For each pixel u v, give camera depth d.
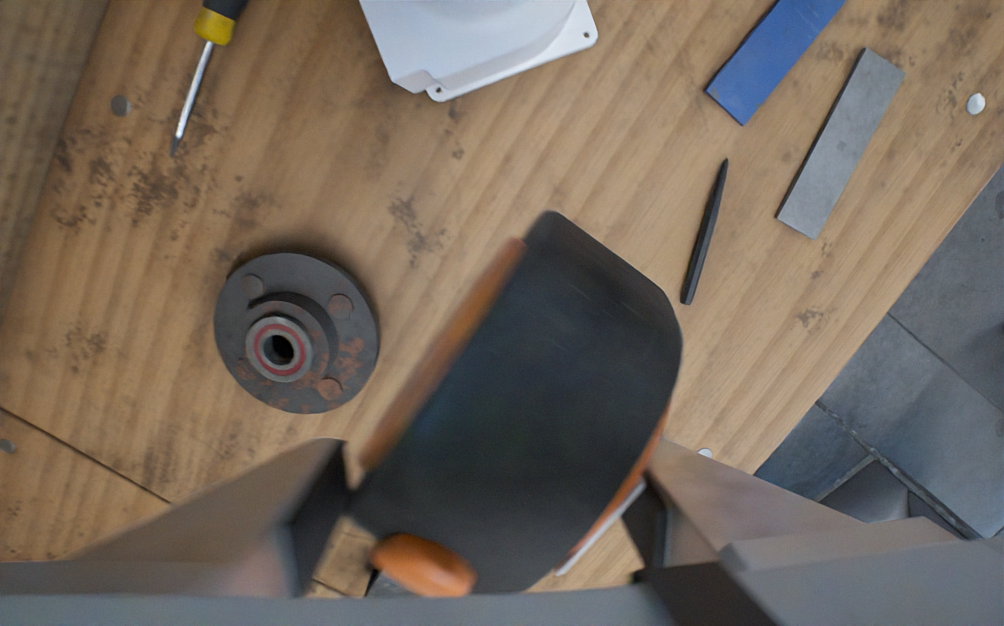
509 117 0.378
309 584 0.074
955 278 1.337
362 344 0.398
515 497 0.072
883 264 0.410
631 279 0.094
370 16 0.289
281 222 0.401
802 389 0.445
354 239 0.405
